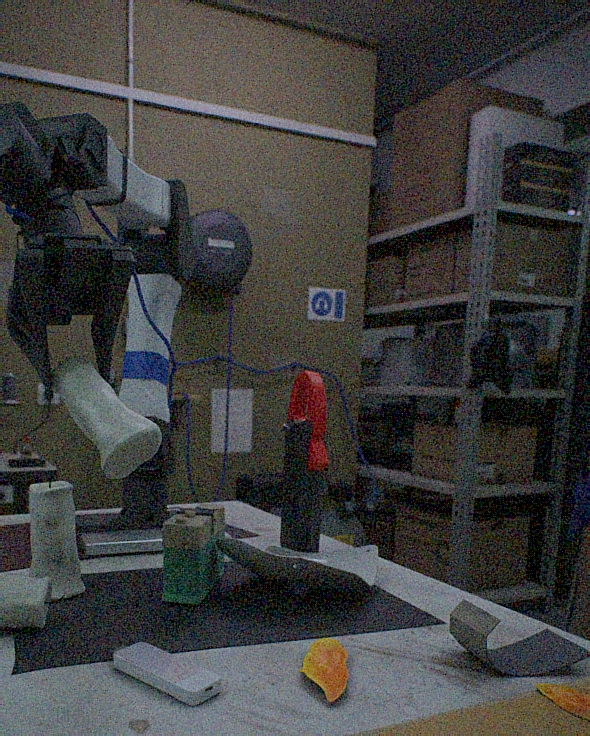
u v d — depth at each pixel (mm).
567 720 390
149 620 580
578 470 2857
